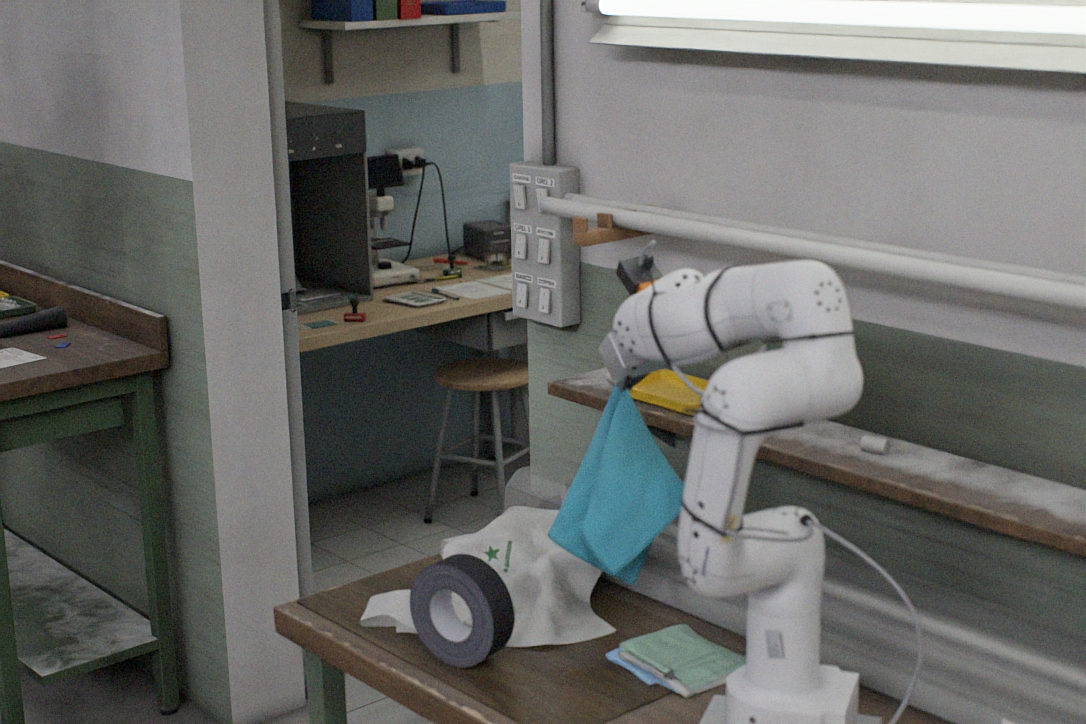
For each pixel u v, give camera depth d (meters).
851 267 1.982
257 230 3.591
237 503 3.689
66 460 4.254
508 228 5.336
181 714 3.890
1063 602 1.991
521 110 5.584
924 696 1.920
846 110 2.106
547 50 2.500
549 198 2.394
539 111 2.567
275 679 3.850
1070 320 1.912
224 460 3.645
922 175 2.034
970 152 1.975
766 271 1.695
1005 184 1.946
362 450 5.404
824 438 2.148
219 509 3.660
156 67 3.493
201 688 3.886
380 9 4.826
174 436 3.750
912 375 2.103
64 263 4.038
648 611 2.222
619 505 2.039
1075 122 1.860
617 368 1.925
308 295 4.820
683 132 2.336
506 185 5.602
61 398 3.558
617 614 2.214
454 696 1.992
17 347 3.722
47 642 3.826
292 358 3.743
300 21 4.931
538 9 2.525
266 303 3.641
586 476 2.068
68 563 4.371
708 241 2.156
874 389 2.155
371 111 5.178
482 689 2.004
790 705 1.764
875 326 2.135
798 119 2.170
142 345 3.718
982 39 1.882
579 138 2.507
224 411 3.621
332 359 5.256
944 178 2.010
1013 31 1.849
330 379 5.265
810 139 2.160
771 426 1.615
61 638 3.846
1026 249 1.940
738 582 1.694
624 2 2.264
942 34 1.921
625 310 1.822
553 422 2.683
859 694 1.978
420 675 2.050
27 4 3.927
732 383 1.603
